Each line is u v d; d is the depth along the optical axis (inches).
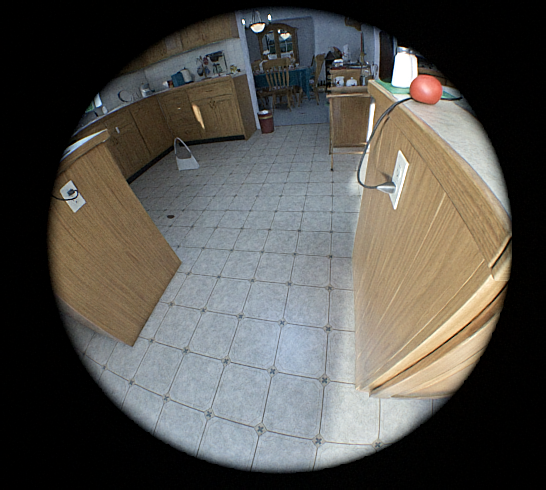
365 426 26.04
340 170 79.89
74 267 28.06
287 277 47.35
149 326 42.51
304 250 52.58
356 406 28.29
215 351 37.38
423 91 12.53
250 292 45.80
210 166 100.38
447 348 10.00
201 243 59.89
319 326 38.40
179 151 127.23
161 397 31.98
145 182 99.84
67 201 26.20
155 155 113.43
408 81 17.91
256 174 86.86
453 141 8.41
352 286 43.45
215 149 118.05
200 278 50.54
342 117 86.42
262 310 42.32
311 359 34.41
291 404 29.84
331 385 31.04
